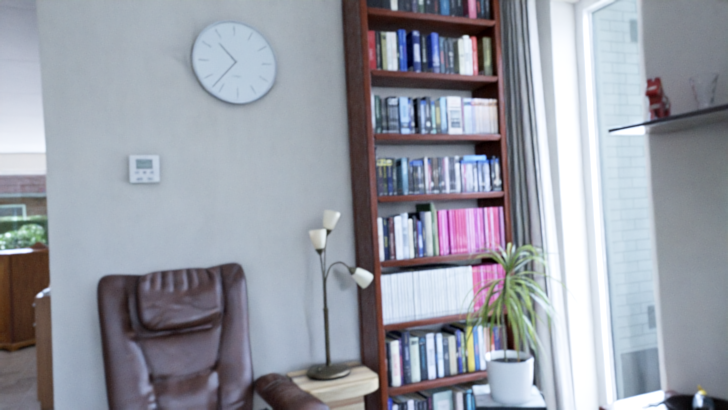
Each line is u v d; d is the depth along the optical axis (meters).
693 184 2.222
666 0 2.304
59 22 2.331
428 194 2.699
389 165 2.639
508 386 2.298
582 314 2.933
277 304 2.646
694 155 2.213
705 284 2.196
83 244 2.331
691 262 2.245
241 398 2.205
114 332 2.075
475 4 2.891
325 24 2.801
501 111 2.887
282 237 2.668
